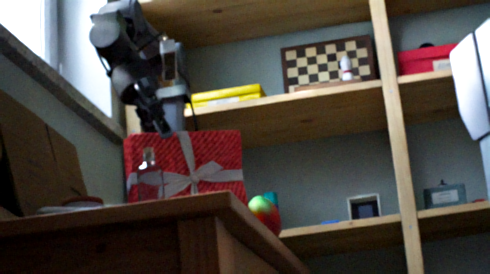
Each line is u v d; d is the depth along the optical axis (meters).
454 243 2.754
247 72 3.046
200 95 2.600
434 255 2.757
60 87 2.084
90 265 1.280
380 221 2.382
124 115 2.679
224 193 1.220
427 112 2.751
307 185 2.900
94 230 1.275
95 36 1.516
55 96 2.134
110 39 1.506
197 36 2.989
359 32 3.004
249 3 2.785
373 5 2.548
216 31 2.964
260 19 2.905
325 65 2.917
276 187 2.919
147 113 1.497
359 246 2.694
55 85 2.066
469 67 1.102
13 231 1.268
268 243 1.498
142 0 2.704
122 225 1.259
